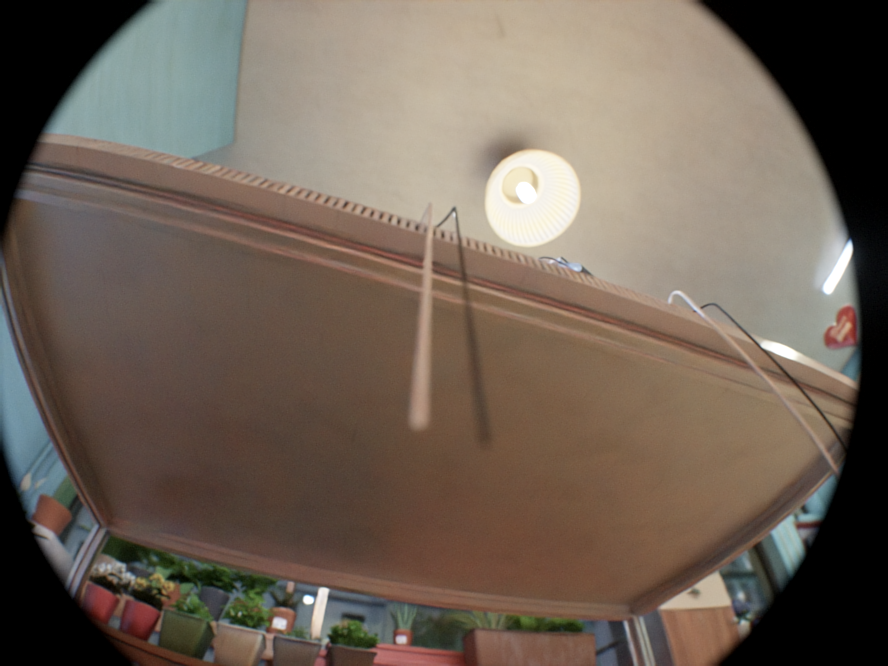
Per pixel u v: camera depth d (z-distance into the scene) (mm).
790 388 593
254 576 1440
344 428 735
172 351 638
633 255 3427
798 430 719
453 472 806
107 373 676
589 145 2905
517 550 1005
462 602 1150
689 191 3058
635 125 2793
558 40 2492
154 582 1227
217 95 2481
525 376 646
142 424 757
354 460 792
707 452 756
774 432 721
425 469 802
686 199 3100
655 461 773
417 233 491
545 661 1493
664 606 1664
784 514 850
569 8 2362
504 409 692
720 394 660
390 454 777
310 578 1082
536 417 702
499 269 517
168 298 576
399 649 1629
